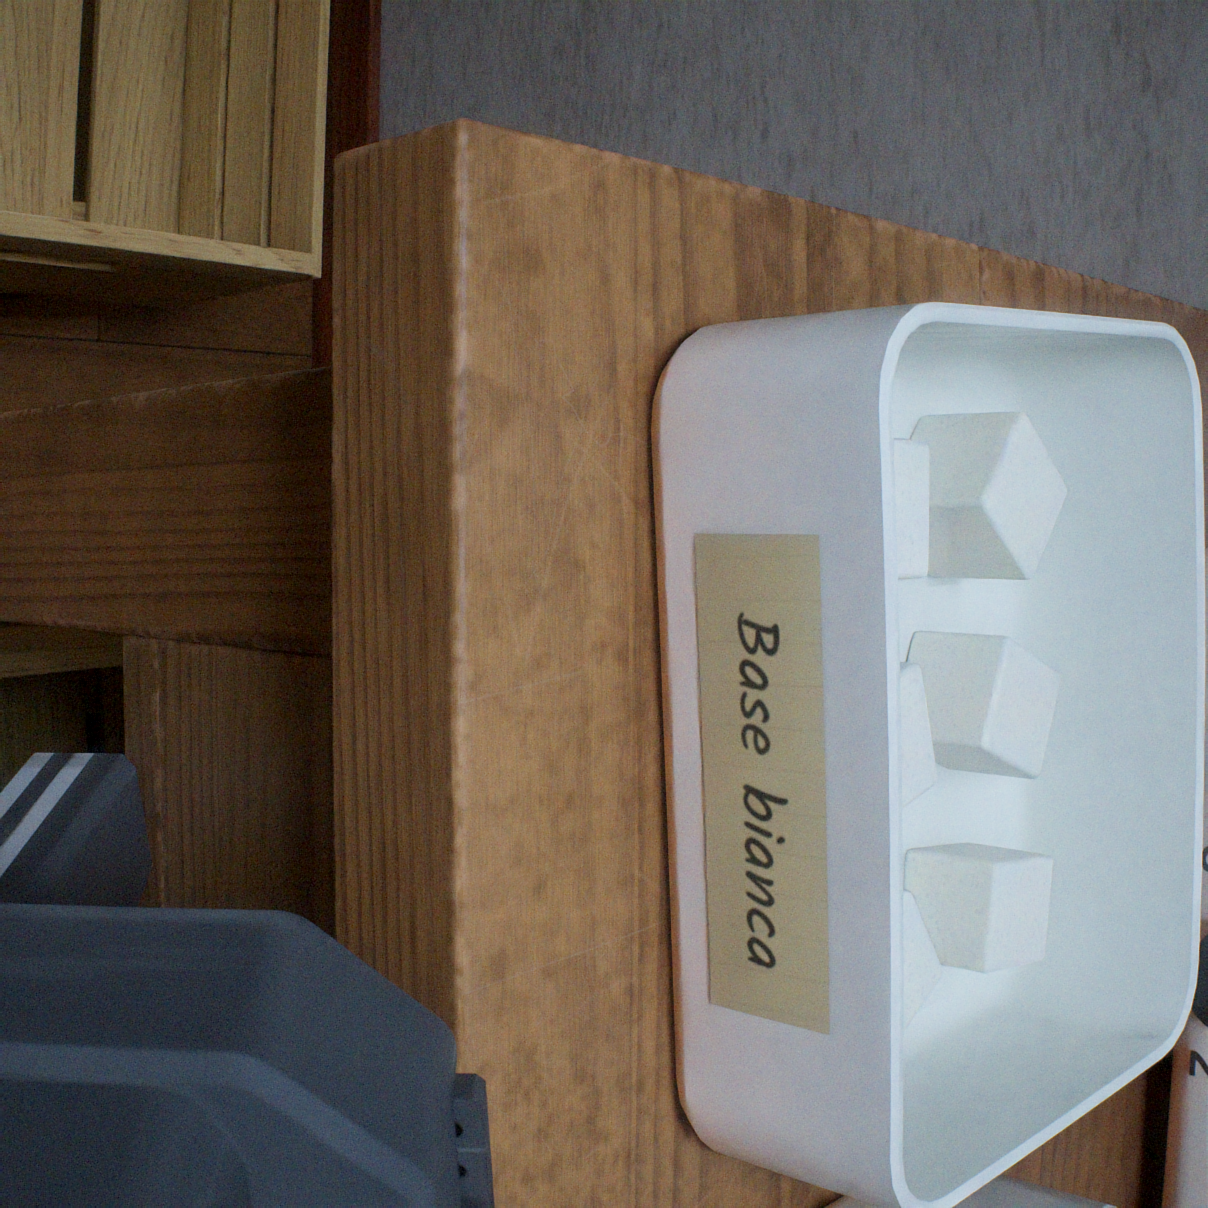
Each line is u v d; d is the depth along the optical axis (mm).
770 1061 260
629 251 263
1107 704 330
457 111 1149
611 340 261
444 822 246
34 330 1102
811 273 298
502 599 247
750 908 259
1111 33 779
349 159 257
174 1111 135
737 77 960
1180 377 308
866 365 233
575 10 1058
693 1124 276
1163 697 320
